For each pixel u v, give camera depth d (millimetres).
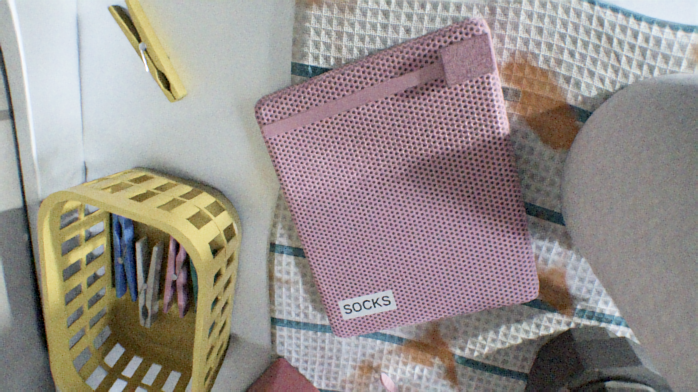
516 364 318
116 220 316
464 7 244
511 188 253
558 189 271
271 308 337
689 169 155
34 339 317
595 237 213
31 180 277
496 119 241
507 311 305
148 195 320
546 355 297
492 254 268
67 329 302
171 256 318
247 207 313
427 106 244
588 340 265
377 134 254
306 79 273
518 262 267
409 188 262
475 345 318
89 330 330
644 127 196
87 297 319
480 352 320
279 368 337
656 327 153
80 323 318
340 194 271
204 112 294
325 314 330
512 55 249
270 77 279
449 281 279
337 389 353
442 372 331
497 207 257
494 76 235
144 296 336
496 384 327
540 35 242
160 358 363
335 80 249
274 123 261
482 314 309
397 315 294
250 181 306
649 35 232
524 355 314
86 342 329
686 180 153
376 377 343
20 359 308
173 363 362
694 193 146
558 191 271
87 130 314
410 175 259
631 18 231
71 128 301
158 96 296
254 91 284
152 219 241
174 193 280
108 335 380
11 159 271
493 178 252
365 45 260
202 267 246
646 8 230
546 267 289
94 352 335
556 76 249
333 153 263
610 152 212
